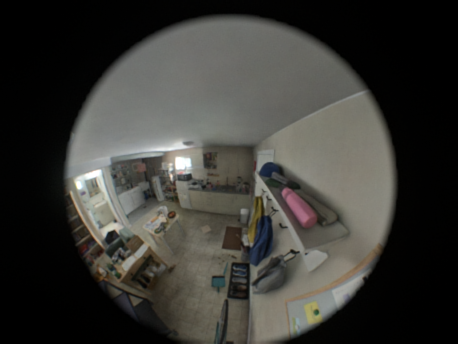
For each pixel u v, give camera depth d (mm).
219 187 2930
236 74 146
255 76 146
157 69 68
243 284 924
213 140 1565
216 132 944
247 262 1364
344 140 126
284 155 631
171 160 3143
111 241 703
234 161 2557
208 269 1194
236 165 2588
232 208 2786
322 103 151
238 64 107
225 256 1509
